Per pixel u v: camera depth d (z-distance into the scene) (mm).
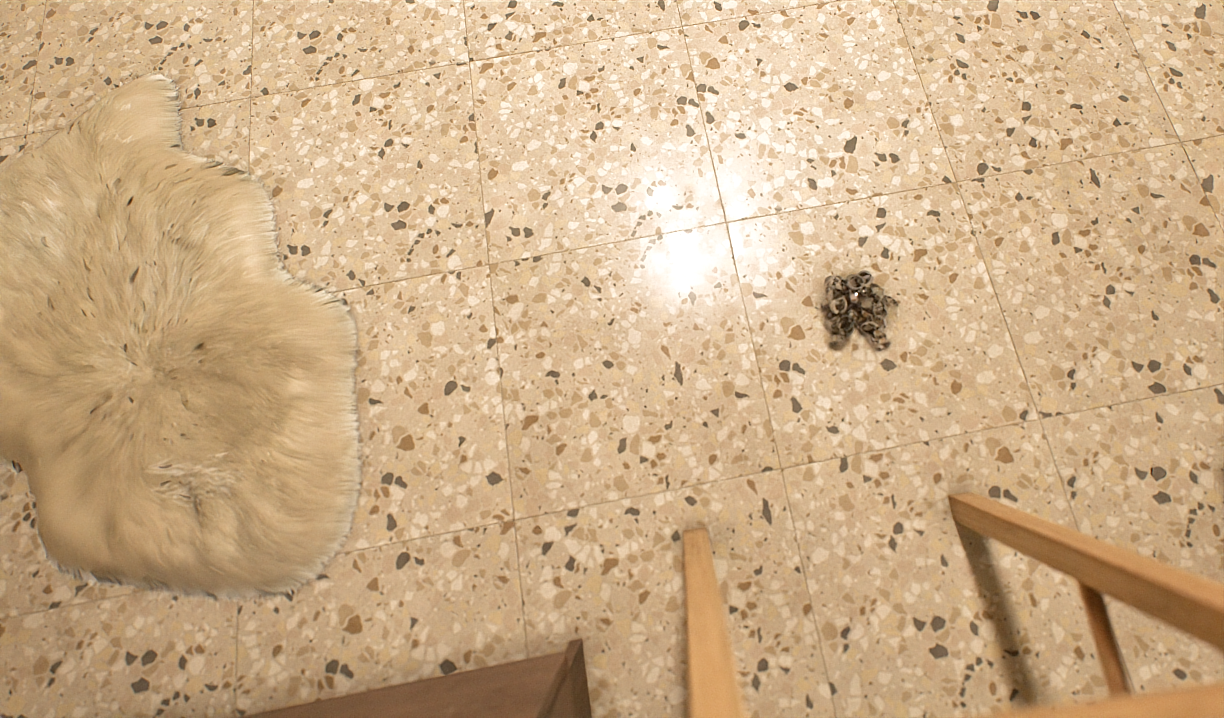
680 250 721
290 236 735
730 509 637
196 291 670
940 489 639
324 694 594
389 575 624
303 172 760
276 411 630
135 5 839
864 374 675
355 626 611
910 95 777
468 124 776
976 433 655
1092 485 638
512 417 668
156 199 702
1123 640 596
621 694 590
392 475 653
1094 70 783
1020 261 710
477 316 702
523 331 696
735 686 295
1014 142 755
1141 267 705
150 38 823
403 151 766
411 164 761
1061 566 447
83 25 831
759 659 596
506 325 698
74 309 662
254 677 599
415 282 715
